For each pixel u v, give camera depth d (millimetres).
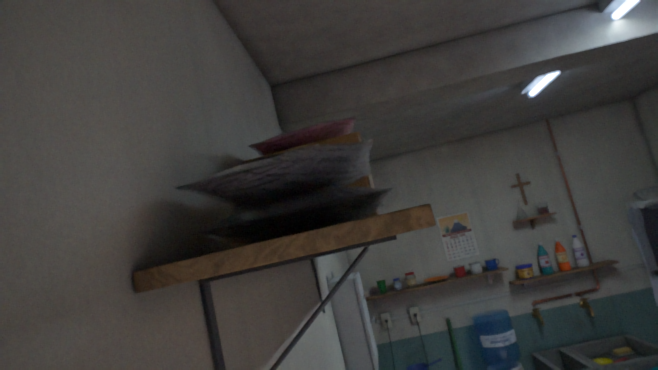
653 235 3044
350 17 1266
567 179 3454
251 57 1370
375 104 1603
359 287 1903
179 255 544
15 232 302
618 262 3184
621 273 3330
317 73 1608
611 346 3235
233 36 1181
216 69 927
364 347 1837
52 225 339
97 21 481
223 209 755
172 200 562
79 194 380
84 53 440
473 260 3450
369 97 1587
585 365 2859
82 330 344
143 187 495
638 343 3078
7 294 283
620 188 3407
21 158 323
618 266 3339
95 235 388
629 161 3425
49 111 367
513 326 3360
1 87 320
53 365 307
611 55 1662
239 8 1099
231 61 1086
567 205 3430
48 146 355
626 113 3471
